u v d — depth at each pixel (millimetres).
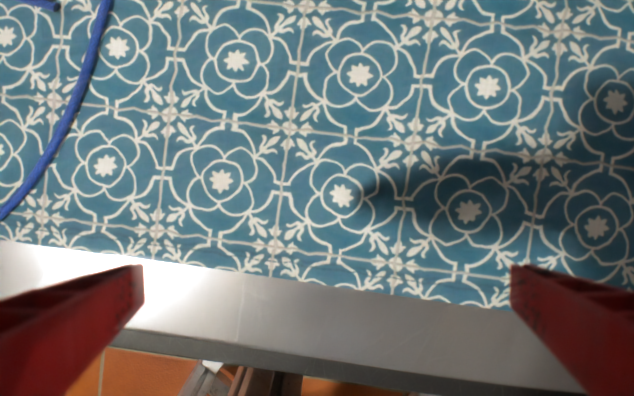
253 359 324
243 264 282
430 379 316
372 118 274
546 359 271
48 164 289
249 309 283
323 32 274
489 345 274
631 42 262
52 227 290
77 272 291
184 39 281
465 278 273
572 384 271
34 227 291
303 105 277
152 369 1222
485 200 271
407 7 271
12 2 286
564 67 265
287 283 281
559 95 266
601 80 264
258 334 283
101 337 105
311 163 277
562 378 271
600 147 265
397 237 275
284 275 280
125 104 284
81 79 281
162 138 283
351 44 274
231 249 282
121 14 283
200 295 285
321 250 278
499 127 269
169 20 281
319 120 276
